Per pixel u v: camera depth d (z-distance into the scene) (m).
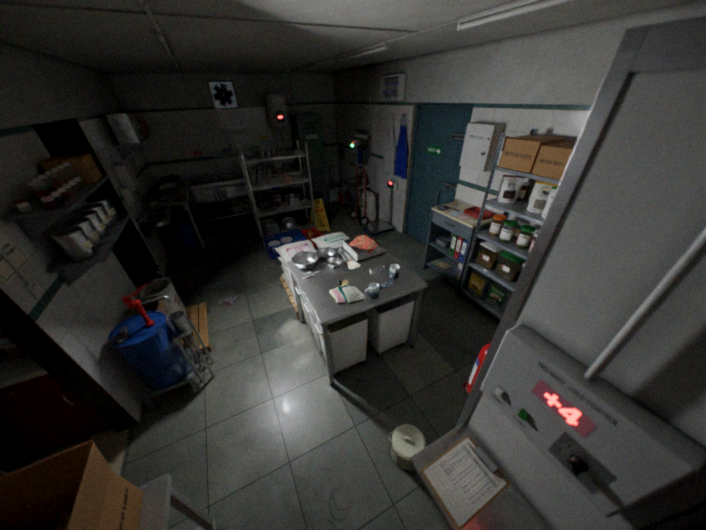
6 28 1.613
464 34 2.231
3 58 1.884
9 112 1.777
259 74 4.977
